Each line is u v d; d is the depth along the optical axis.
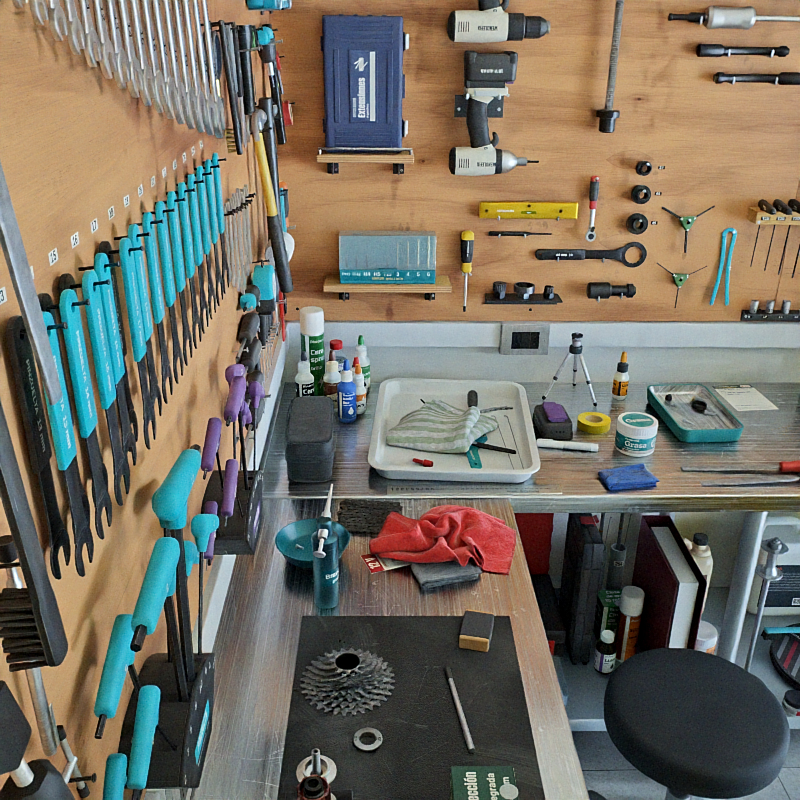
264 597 1.425
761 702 1.678
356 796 1.068
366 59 1.848
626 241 2.087
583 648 2.164
